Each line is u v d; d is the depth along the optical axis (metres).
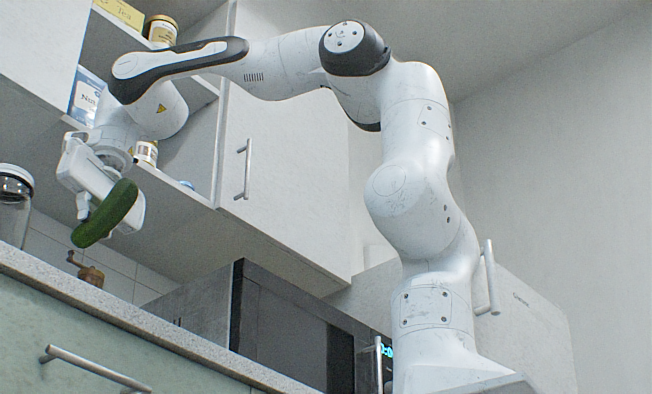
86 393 1.106
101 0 1.908
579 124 3.396
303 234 2.099
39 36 1.669
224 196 1.926
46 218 1.919
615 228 3.081
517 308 2.161
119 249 2.039
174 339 1.244
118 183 1.520
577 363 2.945
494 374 1.067
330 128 2.381
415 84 1.391
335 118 2.422
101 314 1.169
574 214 3.228
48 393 1.060
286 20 3.076
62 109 1.647
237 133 2.050
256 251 2.047
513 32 3.555
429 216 1.213
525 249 3.309
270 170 2.095
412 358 1.133
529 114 3.594
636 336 2.839
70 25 1.749
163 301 1.767
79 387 1.101
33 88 1.608
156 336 1.221
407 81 1.398
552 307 2.336
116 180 1.582
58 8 1.739
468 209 3.590
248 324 1.592
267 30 2.325
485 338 1.970
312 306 1.760
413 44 3.615
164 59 1.535
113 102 1.629
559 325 2.328
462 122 3.834
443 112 1.378
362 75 1.417
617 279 2.985
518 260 3.309
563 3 3.422
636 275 2.941
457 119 3.862
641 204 3.050
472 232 1.319
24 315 1.078
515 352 2.061
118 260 2.040
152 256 2.064
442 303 1.168
